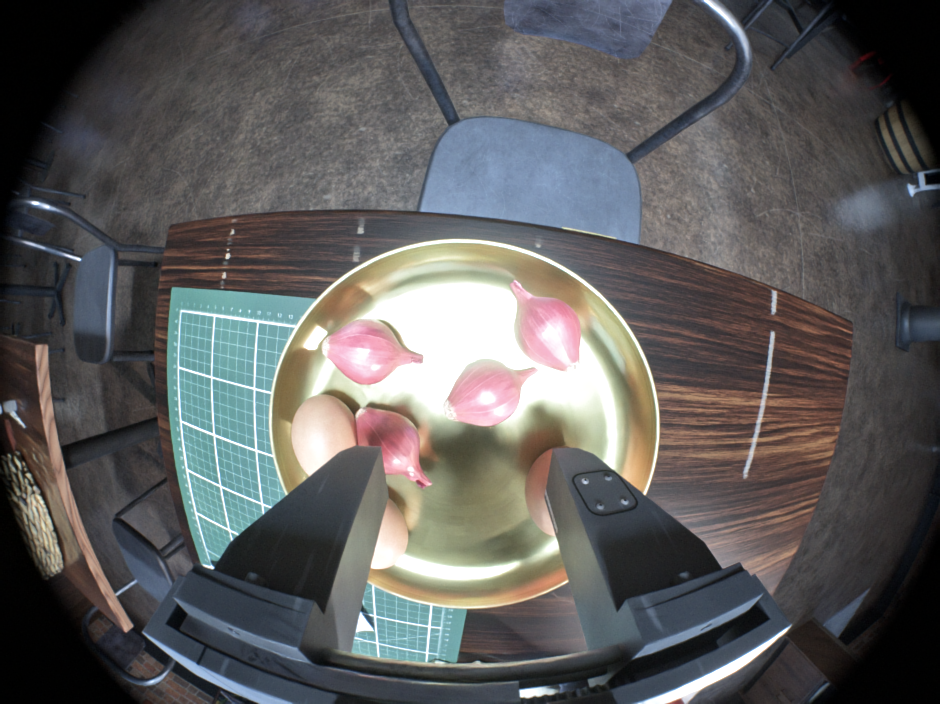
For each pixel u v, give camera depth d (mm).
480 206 507
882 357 985
